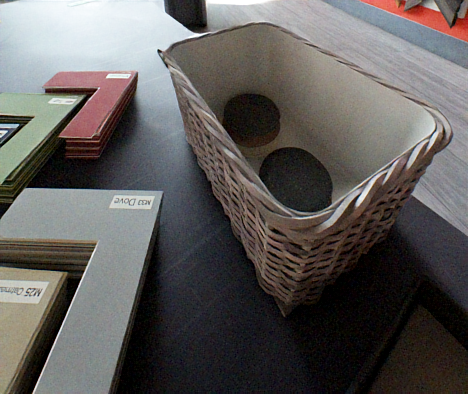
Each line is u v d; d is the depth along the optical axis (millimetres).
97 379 189
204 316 253
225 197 316
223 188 294
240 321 249
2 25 1002
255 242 245
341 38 1355
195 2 1489
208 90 474
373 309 253
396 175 198
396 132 297
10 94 520
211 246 306
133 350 235
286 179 326
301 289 234
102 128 422
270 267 232
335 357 226
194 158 418
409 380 176
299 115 444
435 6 1134
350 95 346
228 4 1942
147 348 235
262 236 215
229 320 250
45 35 897
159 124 490
